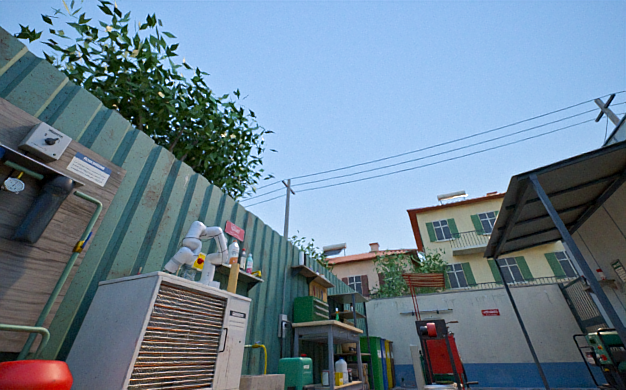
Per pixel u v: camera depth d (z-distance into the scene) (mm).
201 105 6289
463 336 6231
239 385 1838
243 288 2731
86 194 1581
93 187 1624
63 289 1391
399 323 6834
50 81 1564
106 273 1613
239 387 1831
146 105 5669
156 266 1906
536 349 5684
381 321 7008
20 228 1294
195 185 2425
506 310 6187
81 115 1674
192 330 1495
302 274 4086
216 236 1858
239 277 2635
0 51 1388
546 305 5982
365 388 4444
